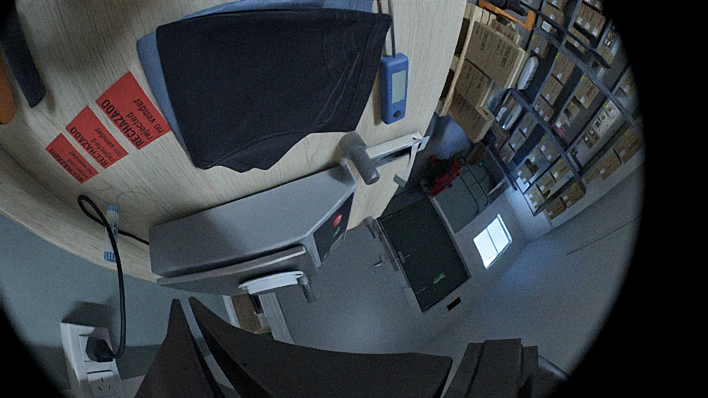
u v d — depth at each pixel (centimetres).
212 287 28.8
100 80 9.7
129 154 16.5
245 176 26.4
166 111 14.0
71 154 11.9
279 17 10.5
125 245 28.0
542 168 196.5
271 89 16.1
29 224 6.9
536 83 167.8
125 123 13.9
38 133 7.5
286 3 11.0
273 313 149.4
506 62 83.9
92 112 11.0
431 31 16.9
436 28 16.6
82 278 14.2
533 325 57.5
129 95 12.3
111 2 5.9
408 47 18.2
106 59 8.9
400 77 19.3
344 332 134.9
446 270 262.9
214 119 15.8
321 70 16.1
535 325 55.1
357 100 21.3
